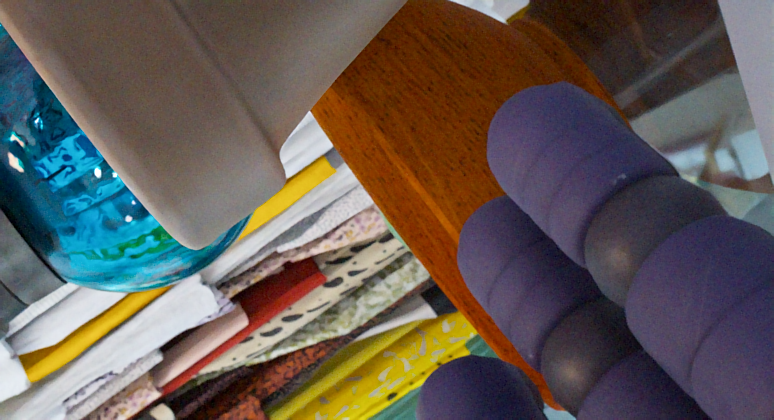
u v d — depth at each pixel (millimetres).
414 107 308
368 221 2244
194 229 255
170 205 245
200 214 252
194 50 232
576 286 164
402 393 2494
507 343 386
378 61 318
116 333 2154
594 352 158
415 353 2396
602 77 2606
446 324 2397
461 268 178
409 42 321
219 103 237
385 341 2403
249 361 2356
